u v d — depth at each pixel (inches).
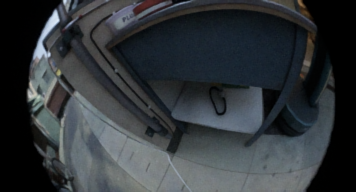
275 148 18.52
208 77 9.91
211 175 22.32
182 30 6.75
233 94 22.18
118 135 41.82
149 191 23.31
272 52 4.83
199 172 23.97
